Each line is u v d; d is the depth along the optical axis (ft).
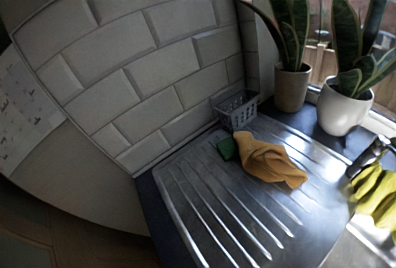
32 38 0.414
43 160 0.814
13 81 0.440
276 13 0.893
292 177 0.868
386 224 0.322
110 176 1.325
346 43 0.523
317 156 1.017
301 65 1.294
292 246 0.641
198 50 1.167
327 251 0.514
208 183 1.206
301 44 1.029
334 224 0.608
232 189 1.096
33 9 0.321
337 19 0.434
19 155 0.634
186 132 1.602
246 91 1.581
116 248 1.817
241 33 1.281
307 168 0.980
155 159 1.550
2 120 0.457
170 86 1.220
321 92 1.010
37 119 0.668
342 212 0.631
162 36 0.935
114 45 0.785
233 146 1.278
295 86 1.223
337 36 0.542
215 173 1.262
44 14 0.388
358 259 0.521
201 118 1.623
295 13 0.835
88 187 1.215
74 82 0.745
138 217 1.966
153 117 1.272
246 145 1.188
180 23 0.945
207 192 1.144
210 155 1.426
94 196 1.310
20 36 0.345
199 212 1.031
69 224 1.393
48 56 0.551
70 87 0.741
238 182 1.119
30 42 0.417
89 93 0.848
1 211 0.452
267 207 0.896
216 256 0.752
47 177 0.884
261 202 0.939
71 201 1.146
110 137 1.113
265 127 1.479
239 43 1.353
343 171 0.820
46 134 0.756
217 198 1.071
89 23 0.609
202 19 1.013
